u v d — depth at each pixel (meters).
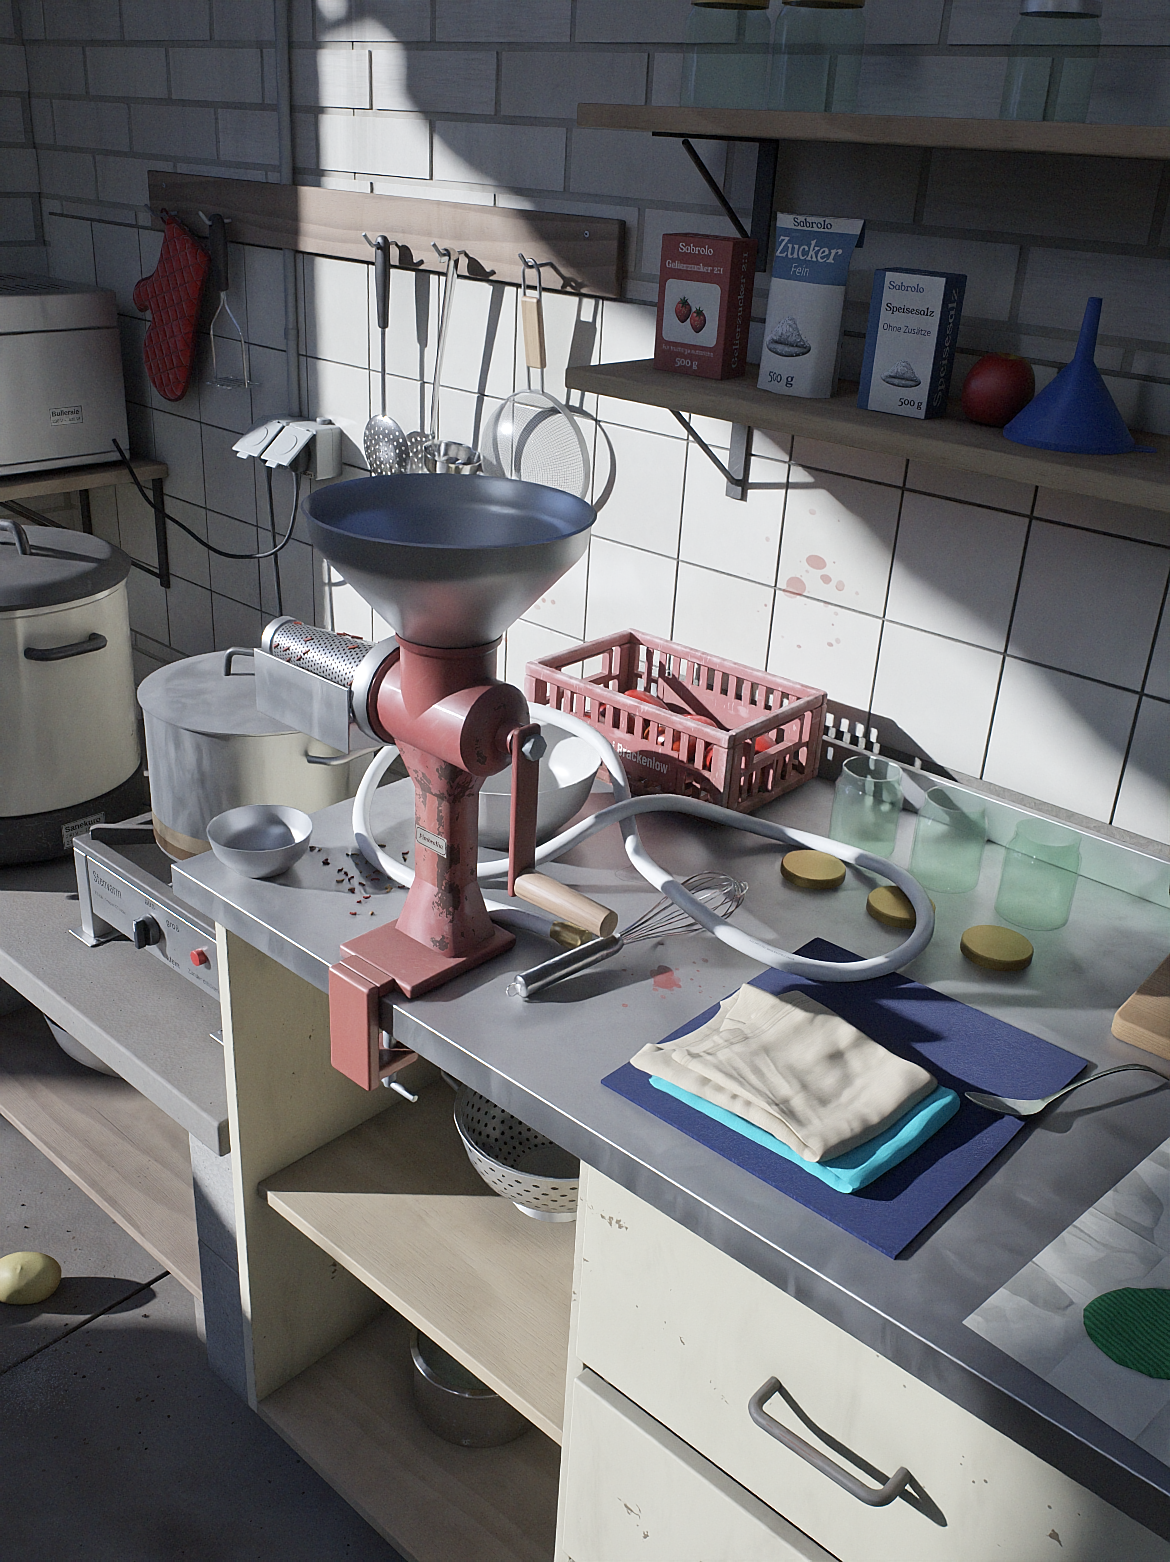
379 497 1.200
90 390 2.374
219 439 2.380
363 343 2.061
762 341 1.599
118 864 1.816
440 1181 1.621
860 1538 1.014
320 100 1.990
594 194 1.716
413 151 1.896
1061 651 1.460
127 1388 1.873
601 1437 1.203
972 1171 1.033
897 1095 1.070
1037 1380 0.865
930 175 1.422
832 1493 1.021
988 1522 0.923
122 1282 2.041
